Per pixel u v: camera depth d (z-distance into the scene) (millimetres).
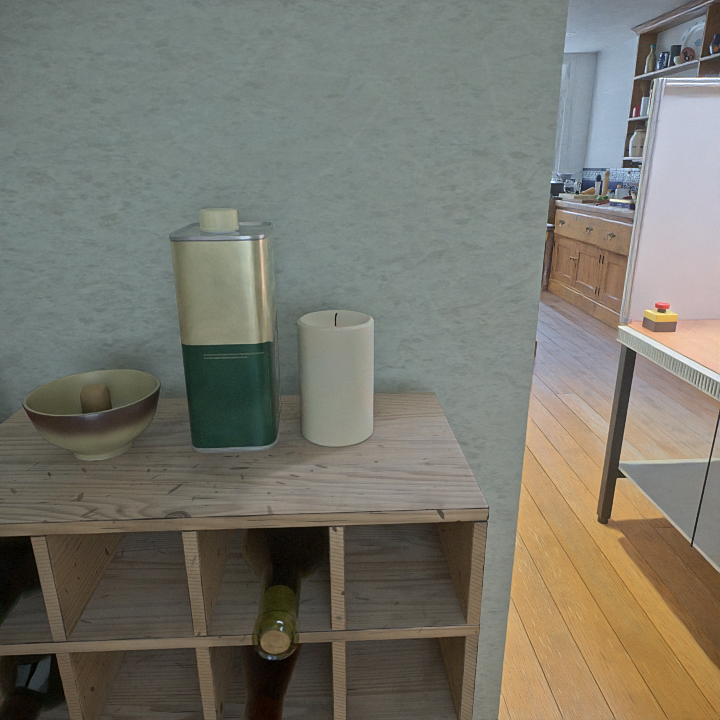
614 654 1495
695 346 1586
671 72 4604
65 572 441
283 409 594
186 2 560
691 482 1861
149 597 487
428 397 623
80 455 493
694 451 2548
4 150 594
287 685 529
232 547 550
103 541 515
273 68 582
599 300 4723
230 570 519
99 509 422
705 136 1677
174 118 592
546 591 1716
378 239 642
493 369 698
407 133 608
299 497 436
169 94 585
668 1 4096
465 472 471
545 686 1404
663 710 1341
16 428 554
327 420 505
